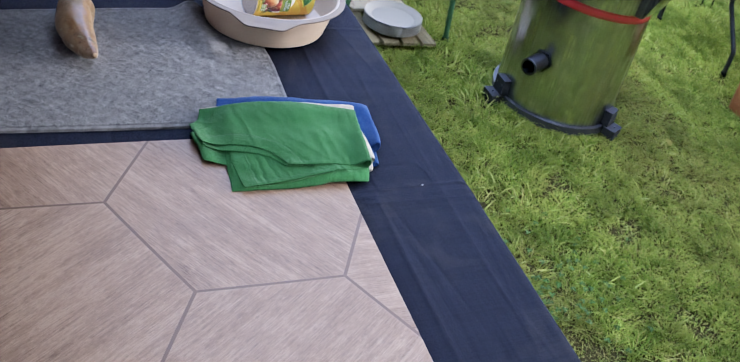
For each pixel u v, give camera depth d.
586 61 2.414
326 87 1.065
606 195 2.300
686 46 3.522
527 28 2.494
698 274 2.096
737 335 1.934
